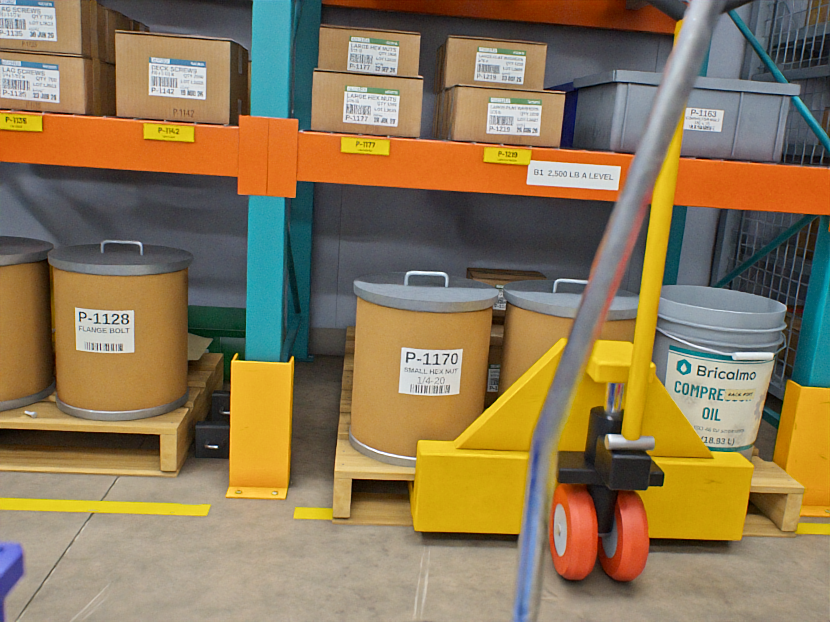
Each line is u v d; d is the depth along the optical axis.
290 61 1.595
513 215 2.774
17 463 1.769
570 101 2.107
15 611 1.275
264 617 1.305
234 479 1.751
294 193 1.631
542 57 1.813
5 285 1.741
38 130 1.566
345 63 1.788
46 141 1.578
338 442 1.787
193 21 2.559
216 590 1.371
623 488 1.332
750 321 1.636
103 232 2.691
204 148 1.602
